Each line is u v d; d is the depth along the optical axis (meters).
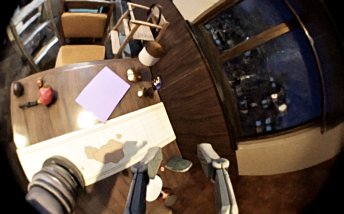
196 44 0.858
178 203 0.684
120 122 0.426
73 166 0.203
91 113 0.337
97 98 0.372
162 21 0.871
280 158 0.436
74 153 0.244
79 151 0.263
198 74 0.926
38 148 0.118
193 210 0.541
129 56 1.377
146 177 0.054
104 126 0.373
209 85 0.871
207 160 0.061
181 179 0.526
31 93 0.142
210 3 0.632
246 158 0.703
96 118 0.360
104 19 0.462
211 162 0.059
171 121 1.371
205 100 0.934
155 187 0.380
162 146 0.526
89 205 0.167
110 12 0.463
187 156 1.298
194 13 0.778
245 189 0.528
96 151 0.314
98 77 0.397
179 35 0.962
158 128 0.546
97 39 1.077
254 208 0.272
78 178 0.188
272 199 0.230
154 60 0.380
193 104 1.046
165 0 0.942
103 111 0.374
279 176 0.380
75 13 0.295
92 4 0.335
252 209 0.275
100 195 0.232
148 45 0.347
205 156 0.068
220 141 0.888
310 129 0.237
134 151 0.424
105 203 0.223
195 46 0.872
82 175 0.227
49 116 0.206
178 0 0.838
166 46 1.132
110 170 0.319
